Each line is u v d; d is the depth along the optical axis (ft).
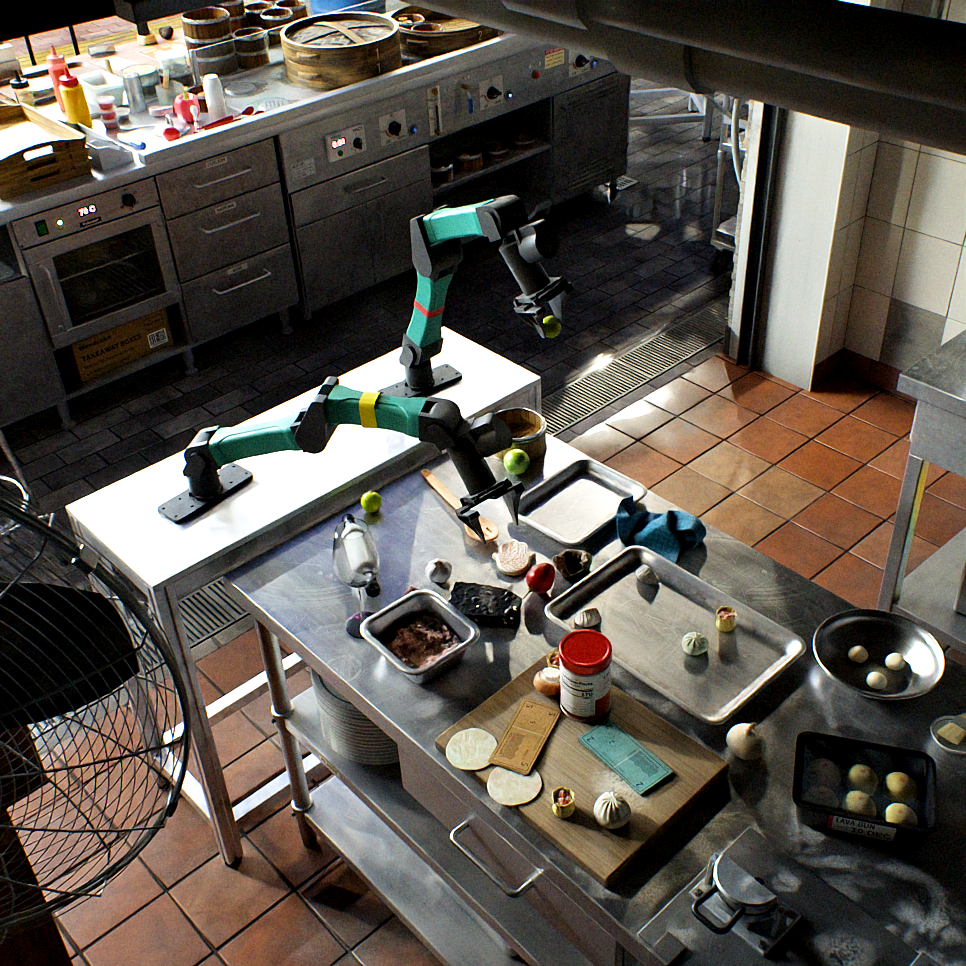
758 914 5.270
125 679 4.298
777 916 5.276
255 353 15.117
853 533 11.793
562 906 5.852
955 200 12.146
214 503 7.899
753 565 7.375
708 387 14.038
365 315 15.807
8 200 12.233
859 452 12.877
